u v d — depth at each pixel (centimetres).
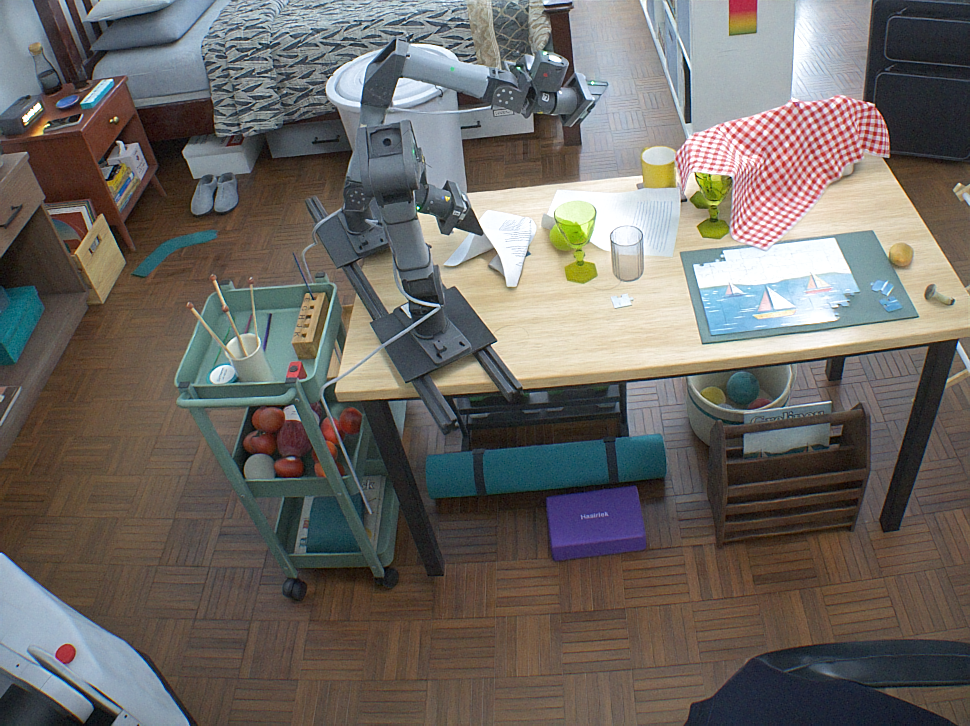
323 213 194.9
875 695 152.5
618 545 189.4
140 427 243.5
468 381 149.1
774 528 187.0
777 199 180.8
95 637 153.6
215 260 313.4
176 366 265.5
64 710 132.9
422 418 236.6
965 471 194.7
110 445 238.0
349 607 187.1
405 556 198.1
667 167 181.6
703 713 155.4
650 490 206.3
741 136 180.7
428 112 166.6
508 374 145.4
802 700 154.4
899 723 147.0
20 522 214.9
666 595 180.7
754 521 182.6
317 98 339.7
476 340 152.7
